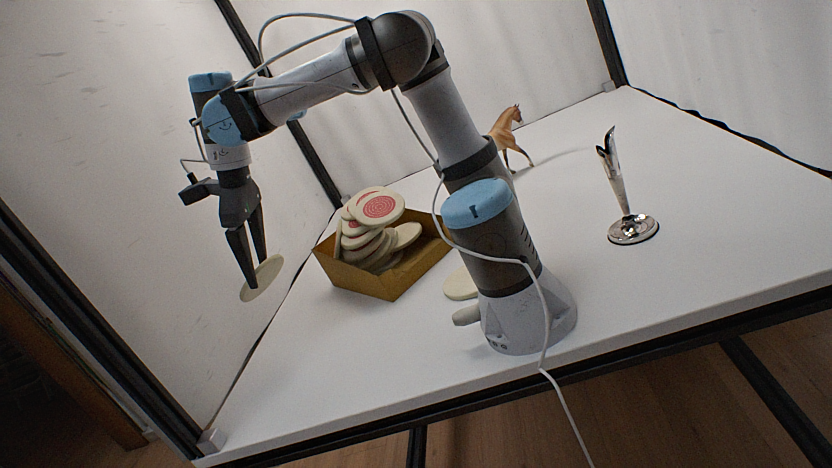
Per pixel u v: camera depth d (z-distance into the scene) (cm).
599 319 58.4
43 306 61.4
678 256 61.7
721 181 72.0
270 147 135.5
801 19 56.0
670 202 73.5
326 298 101.7
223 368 87.1
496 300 58.4
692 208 69.5
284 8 138.9
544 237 82.0
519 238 55.6
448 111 61.7
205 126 54.4
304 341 89.1
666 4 91.8
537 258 58.4
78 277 67.2
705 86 89.2
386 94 146.9
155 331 75.7
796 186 62.9
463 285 78.5
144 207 84.0
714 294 53.3
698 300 53.6
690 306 53.4
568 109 141.0
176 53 109.8
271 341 95.6
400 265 97.0
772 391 106.1
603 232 74.9
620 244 69.8
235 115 53.3
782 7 58.0
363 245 94.4
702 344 55.5
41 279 58.8
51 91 74.5
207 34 125.9
